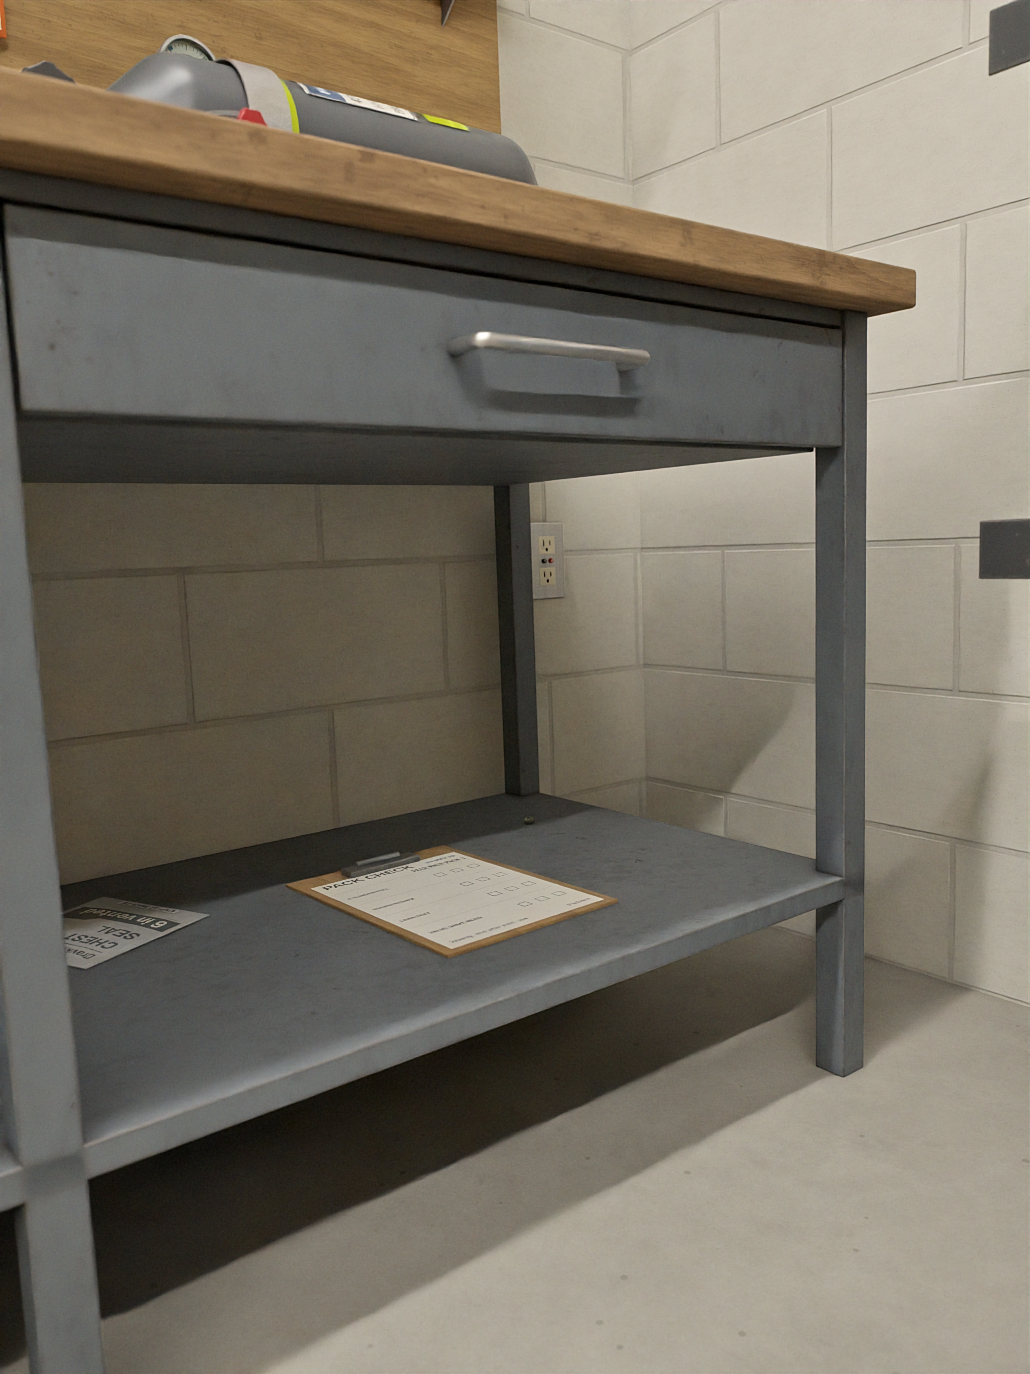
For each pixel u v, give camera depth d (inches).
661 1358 33.22
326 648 60.93
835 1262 37.31
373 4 58.66
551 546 68.03
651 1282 36.64
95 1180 43.90
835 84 59.62
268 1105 31.88
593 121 69.62
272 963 40.95
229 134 27.25
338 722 61.77
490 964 40.06
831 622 47.71
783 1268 37.10
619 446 41.19
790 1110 47.31
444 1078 51.31
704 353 40.57
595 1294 36.16
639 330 38.47
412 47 60.32
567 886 48.38
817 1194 41.20
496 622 68.09
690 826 74.38
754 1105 47.84
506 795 67.25
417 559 64.14
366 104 42.07
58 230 26.49
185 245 28.41
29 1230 27.96
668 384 39.56
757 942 67.10
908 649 59.89
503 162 45.35
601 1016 57.41
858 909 49.54
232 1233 40.13
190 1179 43.73
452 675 66.35
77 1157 28.56
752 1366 32.76
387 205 30.15
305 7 56.32
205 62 38.42
